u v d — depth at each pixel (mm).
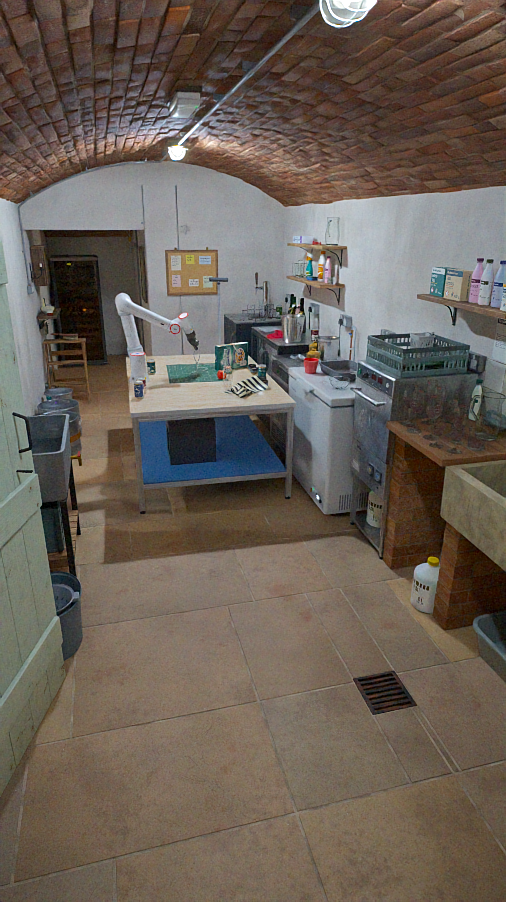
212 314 6201
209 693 2360
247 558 3316
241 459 4121
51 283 7877
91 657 2553
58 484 2799
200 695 2349
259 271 6158
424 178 3198
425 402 2981
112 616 2821
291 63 2158
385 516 3195
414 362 2907
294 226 5733
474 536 2339
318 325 5326
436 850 1771
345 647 2621
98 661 2529
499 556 2193
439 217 3291
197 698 2335
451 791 1956
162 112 3056
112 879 1690
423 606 2841
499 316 2571
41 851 1763
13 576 1942
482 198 2910
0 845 1780
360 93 2419
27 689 2032
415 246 3568
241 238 5984
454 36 1696
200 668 2492
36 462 2724
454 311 3220
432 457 2554
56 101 2284
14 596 1954
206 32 1791
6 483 1870
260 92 2611
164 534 3568
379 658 2555
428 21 1630
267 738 2154
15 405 1908
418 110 2407
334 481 3640
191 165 5609
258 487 4212
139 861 1736
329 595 2988
